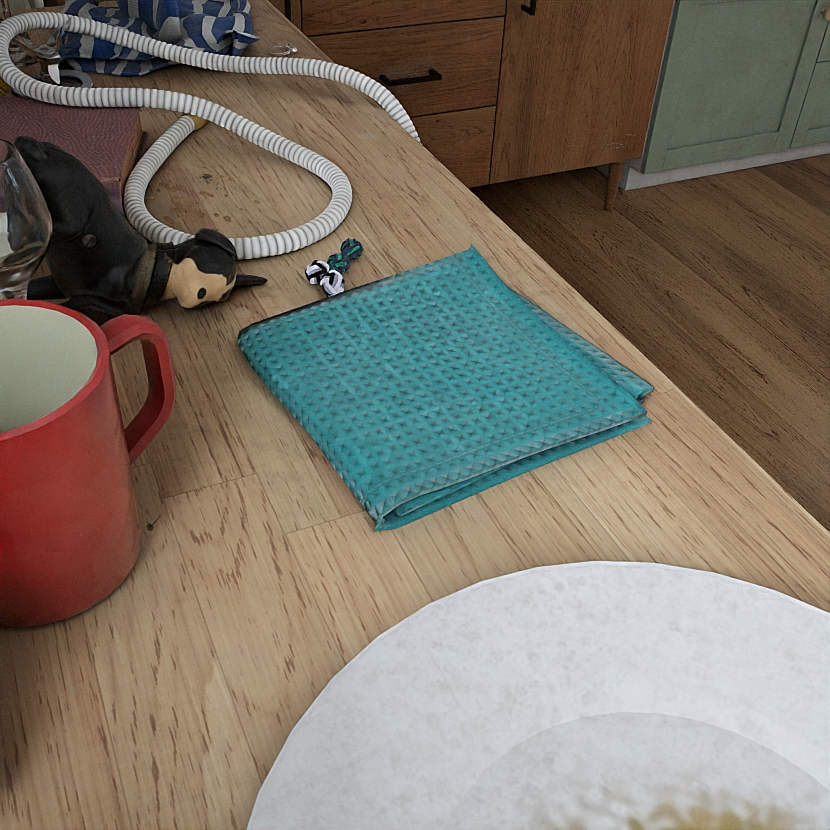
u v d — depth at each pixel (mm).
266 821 269
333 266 531
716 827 288
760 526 397
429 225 589
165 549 375
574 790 297
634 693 322
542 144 2268
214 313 504
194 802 294
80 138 598
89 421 304
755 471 424
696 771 303
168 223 578
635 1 2128
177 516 389
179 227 575
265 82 765
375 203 609
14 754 304
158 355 370
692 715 319
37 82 634
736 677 323
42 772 299
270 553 375
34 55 704
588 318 515
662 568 348
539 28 2068
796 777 303
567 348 476
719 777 302
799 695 318
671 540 389
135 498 360
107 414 315
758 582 373
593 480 415
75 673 328
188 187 616
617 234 2461
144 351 374
